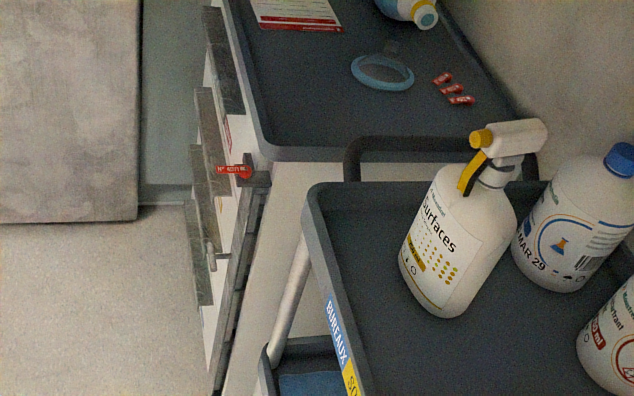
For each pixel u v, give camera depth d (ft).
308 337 3.253
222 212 3.839
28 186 5.293
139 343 5.220
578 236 2.211
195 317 5.507
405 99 3.179
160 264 5.804
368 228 2.436
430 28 3.749
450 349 2.134
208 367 4.580
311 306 3.731
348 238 2.376
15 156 5.034
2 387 4.725
